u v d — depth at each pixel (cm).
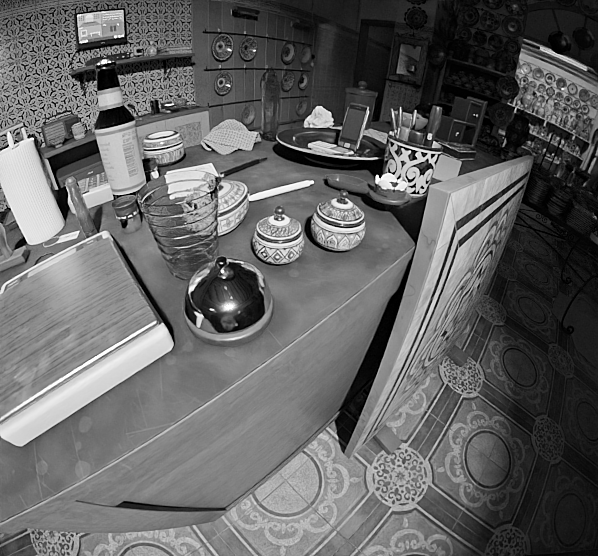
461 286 58.8
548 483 69.1
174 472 23.5
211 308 19.6
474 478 79.7
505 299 163.6
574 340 131.7
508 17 173.6
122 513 18.4
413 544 63.0
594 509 49.0
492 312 153.4
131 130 29.7
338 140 60.2
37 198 27.5
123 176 32.0
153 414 16.4
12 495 8.5
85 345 15.6
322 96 328.6
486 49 221.8
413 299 38.6
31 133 105.2
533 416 97.1
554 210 122.5
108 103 25.9
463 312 87.1
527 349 129.9
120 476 14.9
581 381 107.7
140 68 142.8
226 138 60.7
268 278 28.0
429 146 41.5
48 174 119.0
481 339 136.5
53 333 15.8
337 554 62.5
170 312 23.6
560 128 470.6
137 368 18.2
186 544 60.9
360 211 30.3
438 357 99.5
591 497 54.5
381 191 38.3
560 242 248.4
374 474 85.4
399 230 37.3
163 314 23.3
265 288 22.4
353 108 55.4
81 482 11.6
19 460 10.7
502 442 89.9
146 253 29.9
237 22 176.0
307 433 72.7
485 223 48.9
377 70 411.6
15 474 9.8
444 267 39.5
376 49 373.6
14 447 11.3
